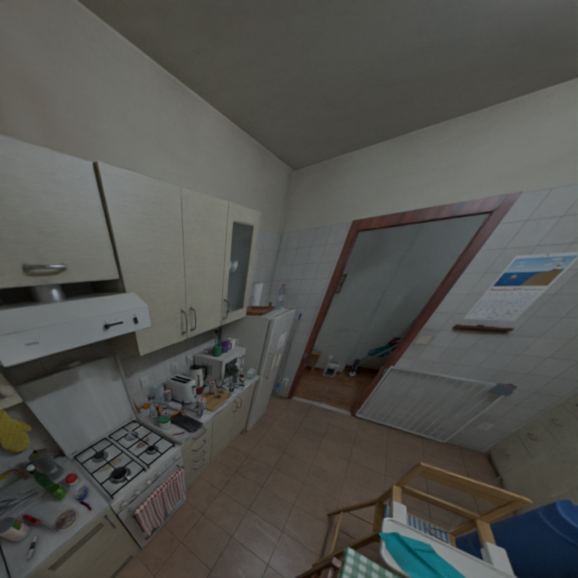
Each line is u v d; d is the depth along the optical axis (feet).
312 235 6.862
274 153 5.269
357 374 12.421
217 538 5.331
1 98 2.012
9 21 1.882
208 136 3.783
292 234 7.175
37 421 3.550
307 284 7.660
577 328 4.811
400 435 7.965
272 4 2.265
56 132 2.370
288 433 8.474
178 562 4.945
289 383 10.282
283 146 4.990
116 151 2.856
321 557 4.845
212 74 3.018
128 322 2.550
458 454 7.042
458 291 5.598
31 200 1.840
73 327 2.090
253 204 5.532
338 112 3.991
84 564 3.452
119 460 4.141
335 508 5.779
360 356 12.480
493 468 6.505
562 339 5.004
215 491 6.469
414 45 2.828
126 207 2.391
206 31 2.471
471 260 5.212
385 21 2.513
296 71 3.074
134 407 4.843
